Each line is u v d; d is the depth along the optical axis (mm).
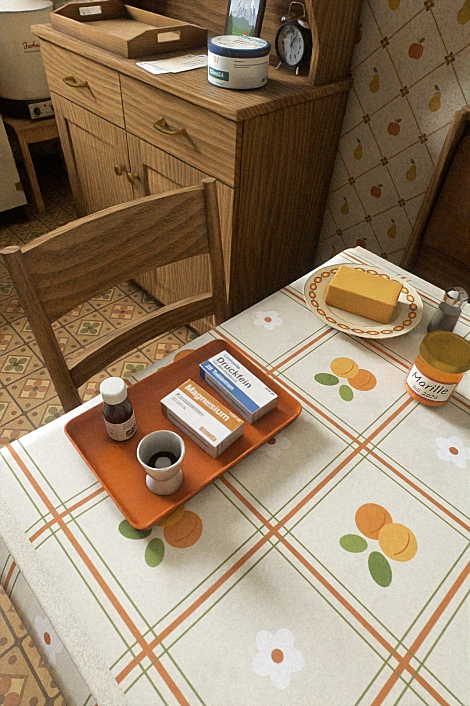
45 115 2105
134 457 533
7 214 2258
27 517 479
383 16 1102
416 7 1042
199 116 1124
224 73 1085
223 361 615
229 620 421
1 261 2059
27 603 453
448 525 494
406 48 1097
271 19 1310
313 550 469
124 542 465
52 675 430
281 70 1247
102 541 463
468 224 1124
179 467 477
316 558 464
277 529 483
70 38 1396
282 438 564
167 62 1243
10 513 484
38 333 687
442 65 1058
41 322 678
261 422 576
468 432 582
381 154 1271
